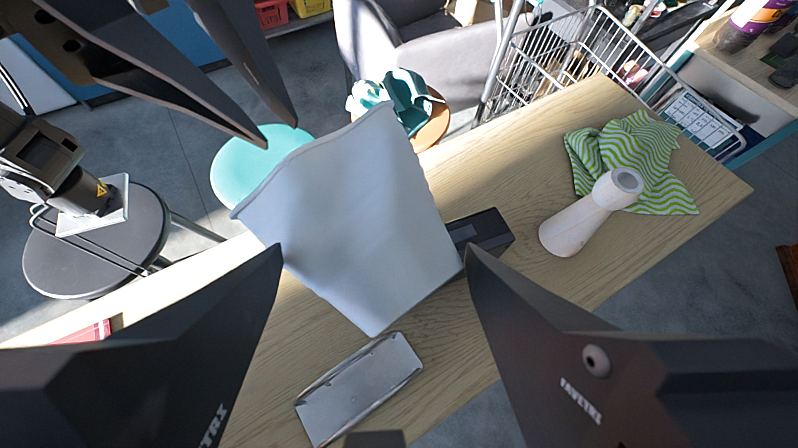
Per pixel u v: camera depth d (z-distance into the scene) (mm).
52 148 371
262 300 106
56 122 1912
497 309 101
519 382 91
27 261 751
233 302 89
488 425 1255
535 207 505
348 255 120
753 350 52
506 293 95
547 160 551
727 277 1586
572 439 71
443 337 407
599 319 78
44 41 109
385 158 131
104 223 458
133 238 790
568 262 462
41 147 363
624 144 513
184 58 113
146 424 62
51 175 371
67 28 111
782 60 1019
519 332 90
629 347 56
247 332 98
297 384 377
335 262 121
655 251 475
